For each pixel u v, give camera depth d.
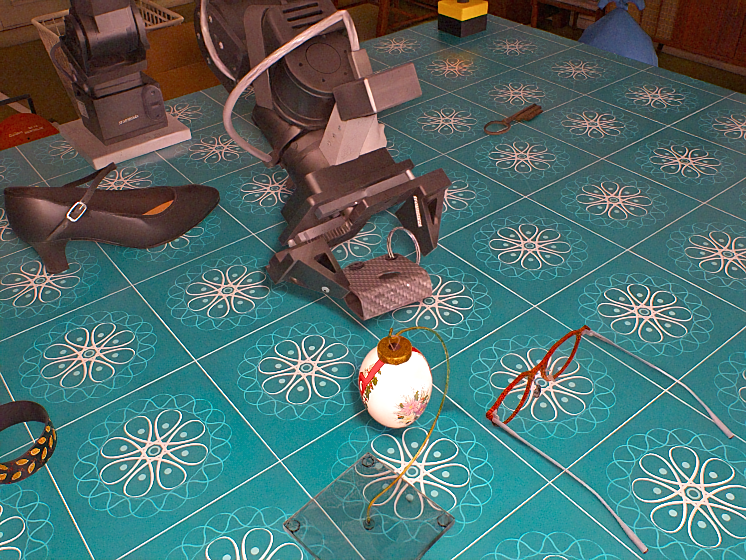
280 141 0.552
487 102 1.101
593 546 0.499
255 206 0.879
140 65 0.964
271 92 0.529
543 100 1.100
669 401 0.603
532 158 0.953
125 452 0.579
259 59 0.516
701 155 0.944
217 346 0.677
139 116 0.999
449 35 1.351
